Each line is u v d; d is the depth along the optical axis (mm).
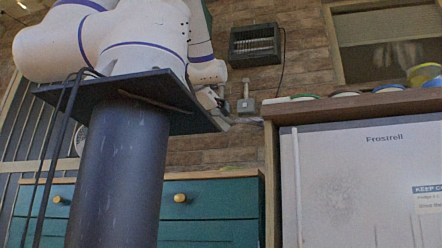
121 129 550
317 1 1971
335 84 1663
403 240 727
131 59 597
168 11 683
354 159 856
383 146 850
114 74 563
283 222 834
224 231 1012
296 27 1913
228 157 1638
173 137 1788
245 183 1069
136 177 521
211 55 1268
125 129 551
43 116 2183
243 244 976
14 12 2894
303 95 1103
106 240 463
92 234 466
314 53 1790
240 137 1673
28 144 2100
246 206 1031
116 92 561
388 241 736
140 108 576
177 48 663
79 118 662
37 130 2136
